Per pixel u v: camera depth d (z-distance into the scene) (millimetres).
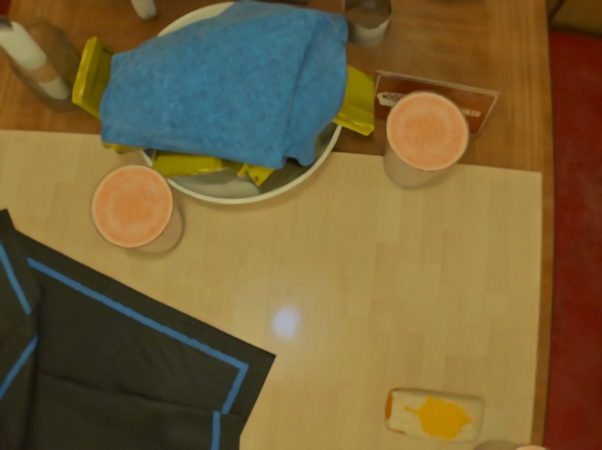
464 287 697
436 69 751
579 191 1031
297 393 674
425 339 686
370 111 665
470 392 674
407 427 593
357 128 664
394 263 702
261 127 548
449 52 756
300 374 678
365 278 699
